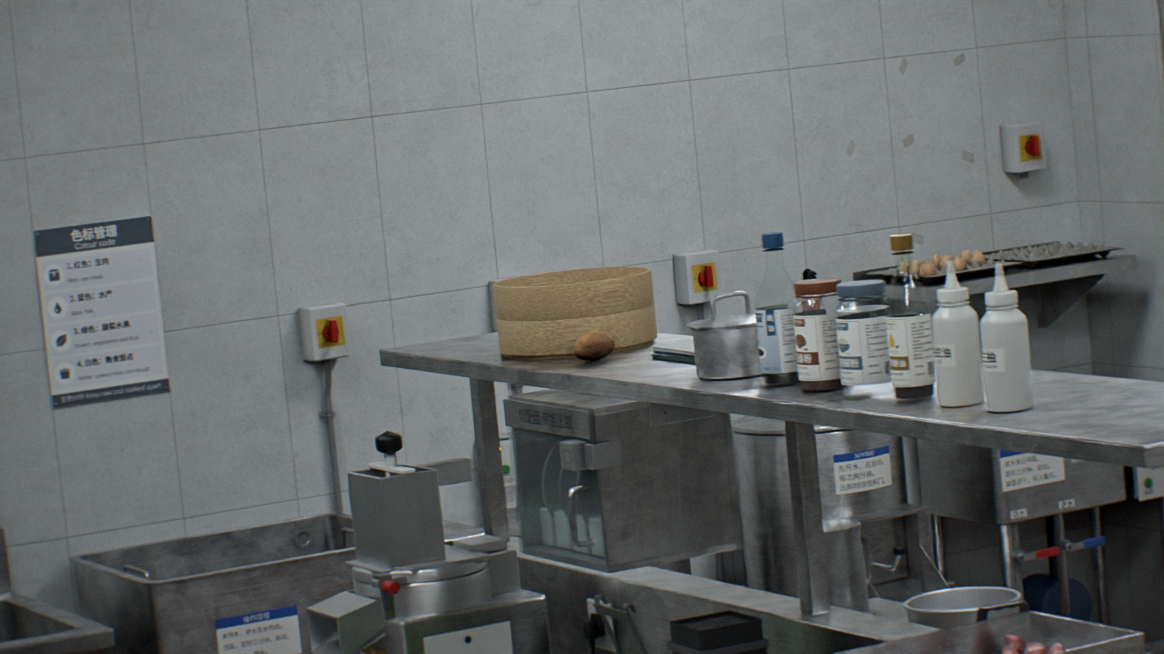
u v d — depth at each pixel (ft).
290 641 25.307
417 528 19.758
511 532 26.936
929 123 30.171
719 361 17.891
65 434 26.349
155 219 26.666
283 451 27.254
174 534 26.816
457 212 27.947
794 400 16.861
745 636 17.595
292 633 25.314
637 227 28.768
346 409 27.513
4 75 26.023
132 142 26.553
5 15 26.011
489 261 28.102
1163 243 29.984
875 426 16.179
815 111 29.590
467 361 19.897
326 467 27.441
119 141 26.500
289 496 27.290
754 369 17.898
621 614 17.339
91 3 26.351
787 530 28.082
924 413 15.973
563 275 20.416
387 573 19.658
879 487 28.124
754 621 17.614
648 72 28.776
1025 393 15.735
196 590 24.932
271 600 25.226
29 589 26.235
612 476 18.119
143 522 26.685
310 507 27.382
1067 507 29.311
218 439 26.978
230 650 25.073
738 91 29.208
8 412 26.116
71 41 26.281
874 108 29.885
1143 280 30.301
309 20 27.256
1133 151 30.199
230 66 26.937
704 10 29.022
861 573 21.976
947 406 16.098
